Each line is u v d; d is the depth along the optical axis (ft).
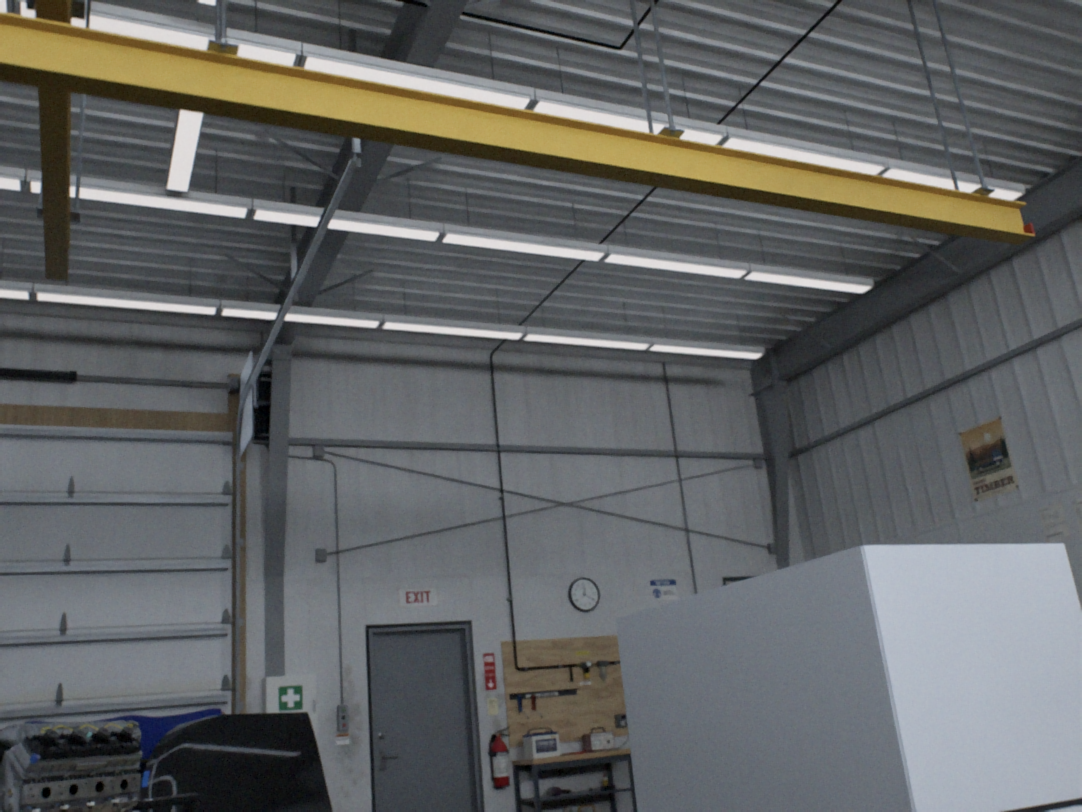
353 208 20.326
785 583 10.776
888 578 9.792
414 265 25.428
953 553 10.284
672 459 32.423
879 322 29.206
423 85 16.366
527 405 30.851
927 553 10.126
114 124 18.871
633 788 26.648
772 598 10.955
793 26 18.054
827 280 25.452
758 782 10.994
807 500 33.273
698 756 12.021
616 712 28.653
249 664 25.068
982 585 10.314
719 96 19.867
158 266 24.212
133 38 8.631
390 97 9.686
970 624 10.063
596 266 26.586
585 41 17.163
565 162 10.284
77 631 23.488
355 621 26.504
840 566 10.040
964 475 27.403
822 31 18.264
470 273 26.281
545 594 29.011
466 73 18.439
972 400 27.260
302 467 27.291
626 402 32.414
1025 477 25.628
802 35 18.221
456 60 18.062
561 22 17.365
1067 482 24.529
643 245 25.697
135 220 22.205
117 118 18.621
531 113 10.212
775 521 33.278
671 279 27.776
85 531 24.266
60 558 23.847
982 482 26.816
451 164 21.274
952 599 10.068
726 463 33.268
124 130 19.087
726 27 17.905
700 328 31.495
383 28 17.083
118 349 26.296
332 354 28.742
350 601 26.623
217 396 26.969
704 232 25.334
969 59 19.492
